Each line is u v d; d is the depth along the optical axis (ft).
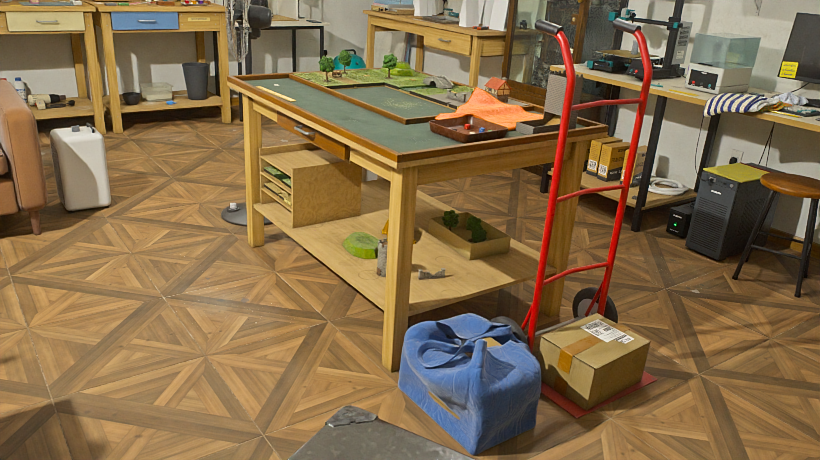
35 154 9.721
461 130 7.572
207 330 8.095
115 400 6.788
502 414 6.266
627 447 6.569
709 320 9.031
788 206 11.488
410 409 6.923
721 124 12.204
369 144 6.686
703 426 6.936
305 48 19.790
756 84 11.563
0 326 7.920
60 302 8.506
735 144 12.057
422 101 8.972
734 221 10.634
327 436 4.761
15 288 8.770
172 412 6.667
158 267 9.553
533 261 8.734
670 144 13.126
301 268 9.780
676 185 12.737
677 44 11.727
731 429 6.917
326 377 7.352
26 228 10.529
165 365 7.388
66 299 8.583
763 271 10.606
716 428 6.918
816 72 10.259
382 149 6.507
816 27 10.189
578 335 7.396
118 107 15.589
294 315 8.537
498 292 9.436
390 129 7.485
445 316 8.730
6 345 7.569
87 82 16.777
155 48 17.411
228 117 17.188
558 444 6.560
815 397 7.525
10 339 7.683
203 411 6.708
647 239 11.566
